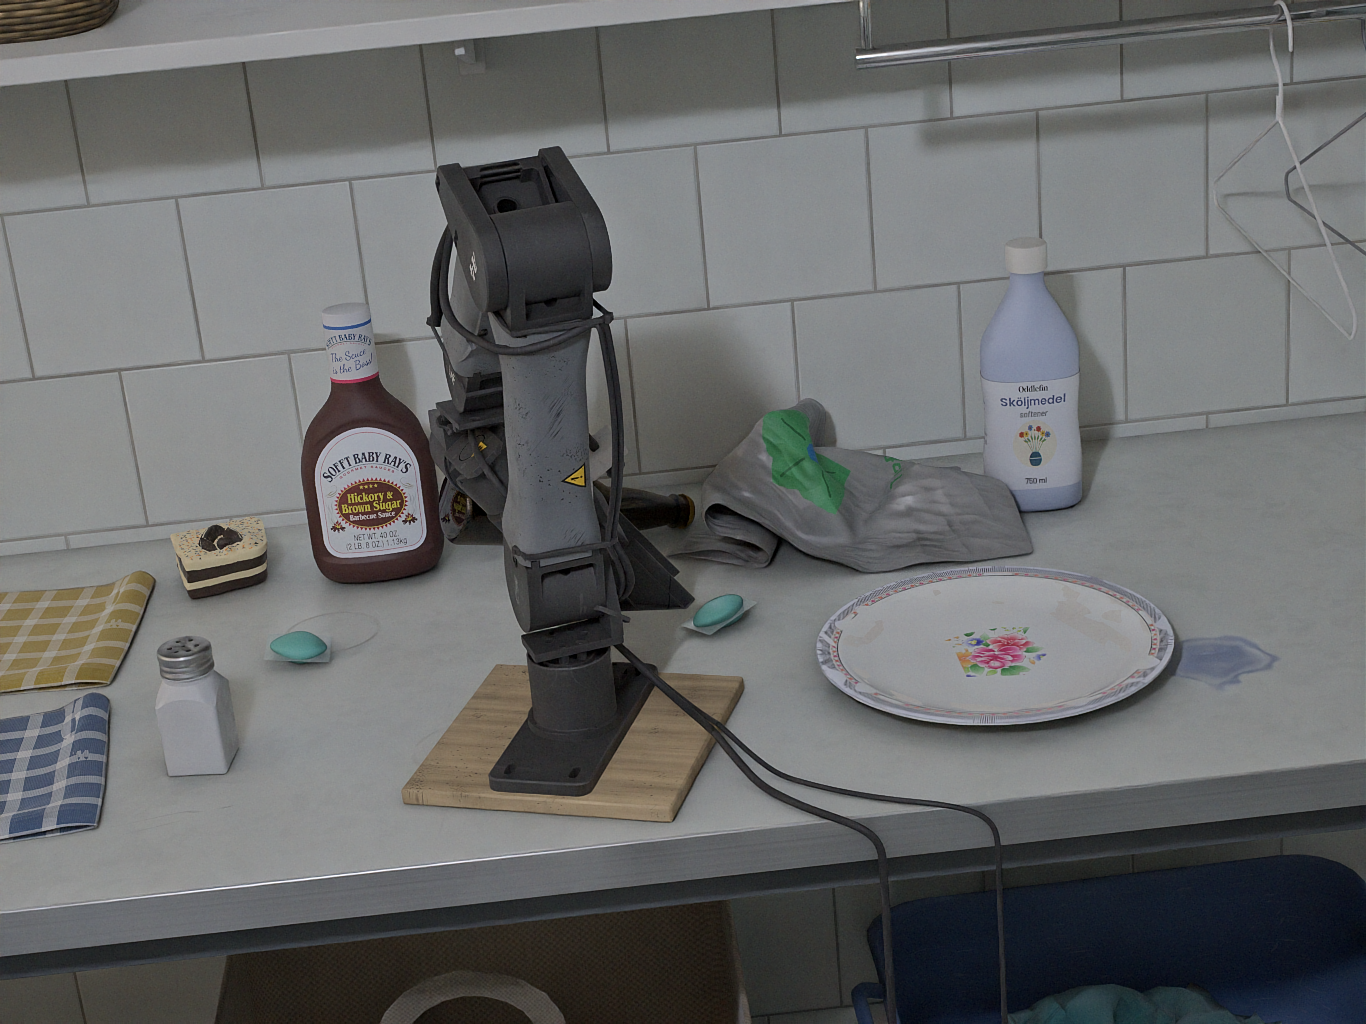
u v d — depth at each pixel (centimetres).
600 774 168.6
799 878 169.3
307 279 212.5
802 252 214.7
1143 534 202.2
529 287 155.6
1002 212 214.6
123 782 176.9
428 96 207.1
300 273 212.3
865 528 206.4
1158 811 164.3
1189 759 166.4
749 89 208.8
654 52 207.0
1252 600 188.7
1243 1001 237.1
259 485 219.6
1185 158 213.9
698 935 228.4
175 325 213.3
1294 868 233.3
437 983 190.1
